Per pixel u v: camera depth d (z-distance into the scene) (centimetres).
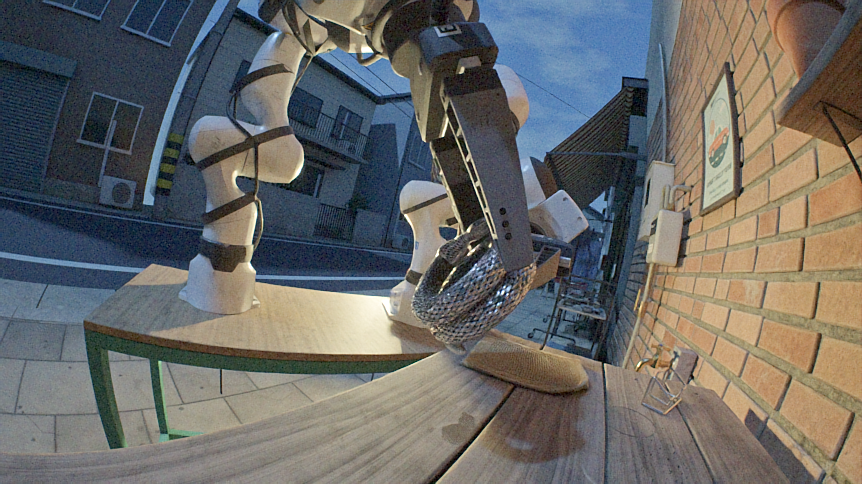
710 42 63.6
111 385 27.2
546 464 19.3
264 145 50.8
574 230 36.3
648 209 139.0
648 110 243.6
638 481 15.8
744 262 45.5
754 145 43.0
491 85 13.2
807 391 14.0
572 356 50.4
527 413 28.1
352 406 23.8
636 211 255.2
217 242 47.6
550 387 34.2
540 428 25.1
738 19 38.2
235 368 38.8
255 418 98.2
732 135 53.3
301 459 15.4
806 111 14.3
